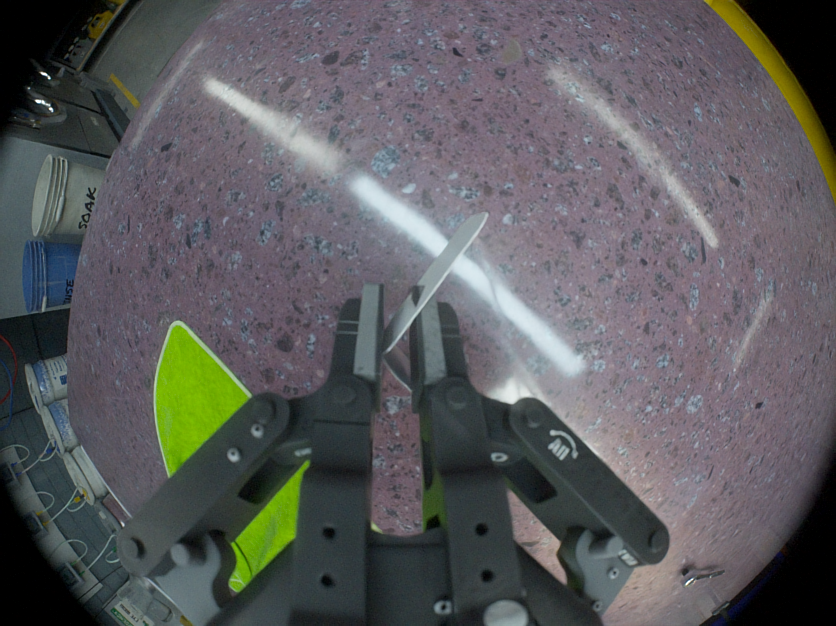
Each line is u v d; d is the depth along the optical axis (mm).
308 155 183
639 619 205
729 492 169
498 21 154
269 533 218
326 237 188
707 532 177
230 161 190
